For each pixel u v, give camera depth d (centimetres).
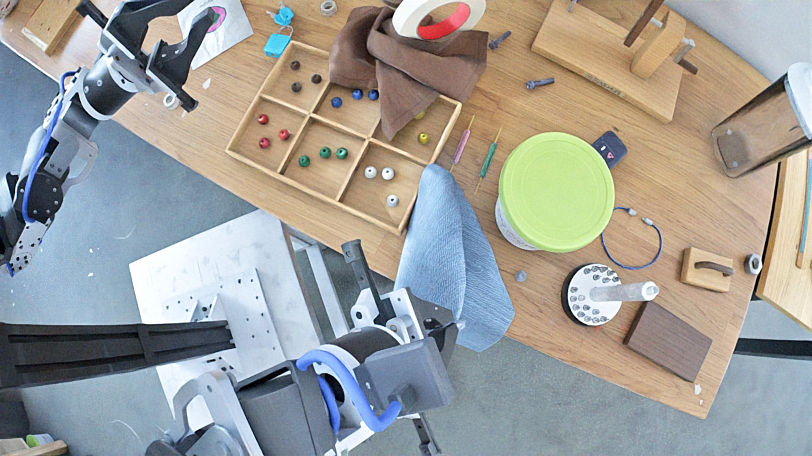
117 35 27.0
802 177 64.7
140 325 50.3
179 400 21.1
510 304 54.7
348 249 31.5
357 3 63.1
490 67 60.9
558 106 59.9
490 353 127.0
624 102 60.2
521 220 43.0
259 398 19.2
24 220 32.6
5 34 66.6
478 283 54.2
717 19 59.3
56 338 32.8
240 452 17.2
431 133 58.5
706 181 58.1
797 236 62.5
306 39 61.9
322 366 25.6
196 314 78.8
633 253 56.1
